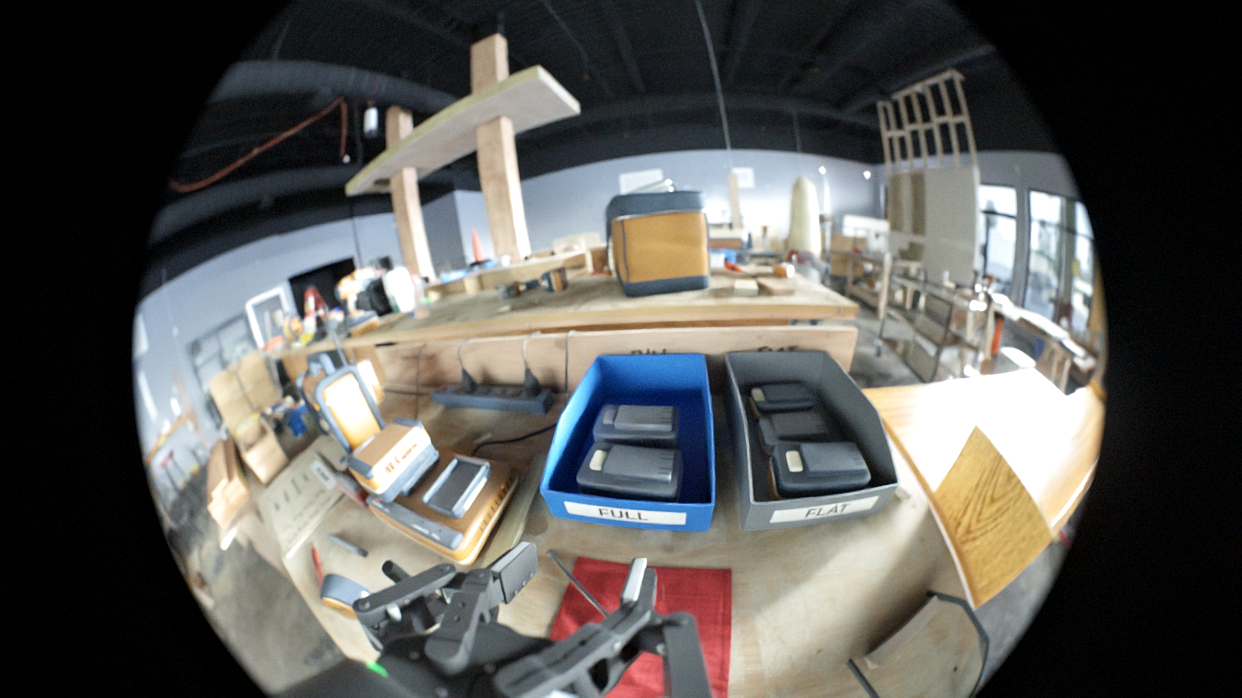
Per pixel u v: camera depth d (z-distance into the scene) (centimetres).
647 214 63.8
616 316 67.8
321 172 249.1
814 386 49.1
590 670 6.4
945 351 178.8
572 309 72.2
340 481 32.1
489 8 141.4
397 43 130.9
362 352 163.6
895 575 15.7
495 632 6.5
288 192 201.8
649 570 11.8
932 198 220.6
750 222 694.8
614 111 422.6
